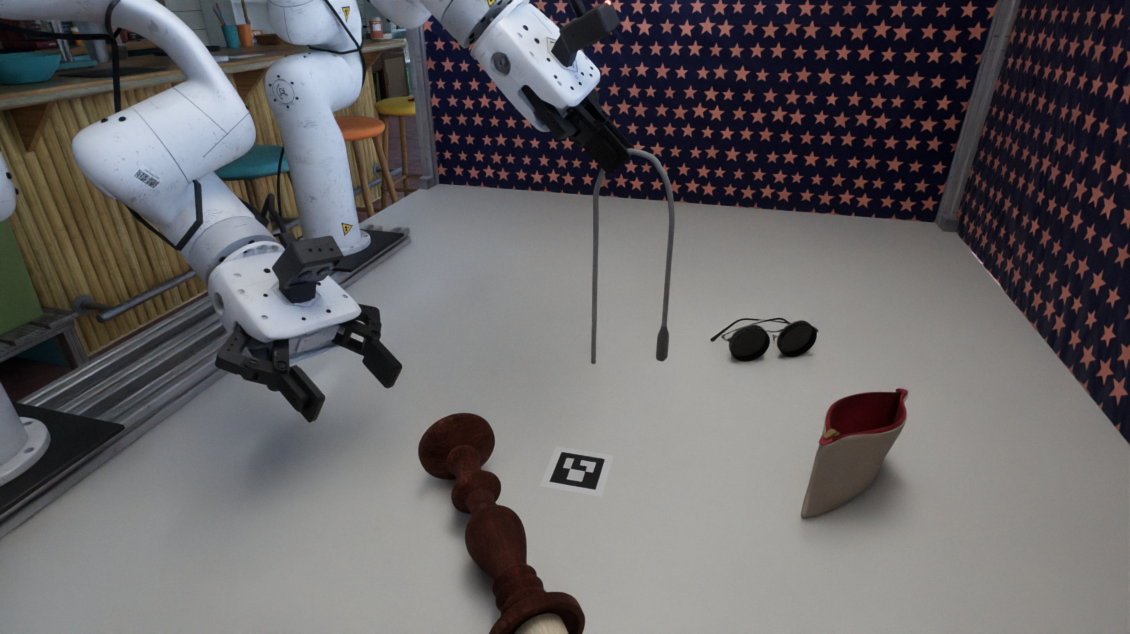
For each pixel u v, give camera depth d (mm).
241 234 560
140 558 535
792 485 617
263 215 592
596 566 530
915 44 1188
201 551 542
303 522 573
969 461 648
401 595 504
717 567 529
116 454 656
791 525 570
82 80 1927
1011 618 484
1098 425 702
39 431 616
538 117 594
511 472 634
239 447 667
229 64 2394
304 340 547
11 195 524
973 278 1066
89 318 2203
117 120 506
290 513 583
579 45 547
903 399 602
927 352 846
